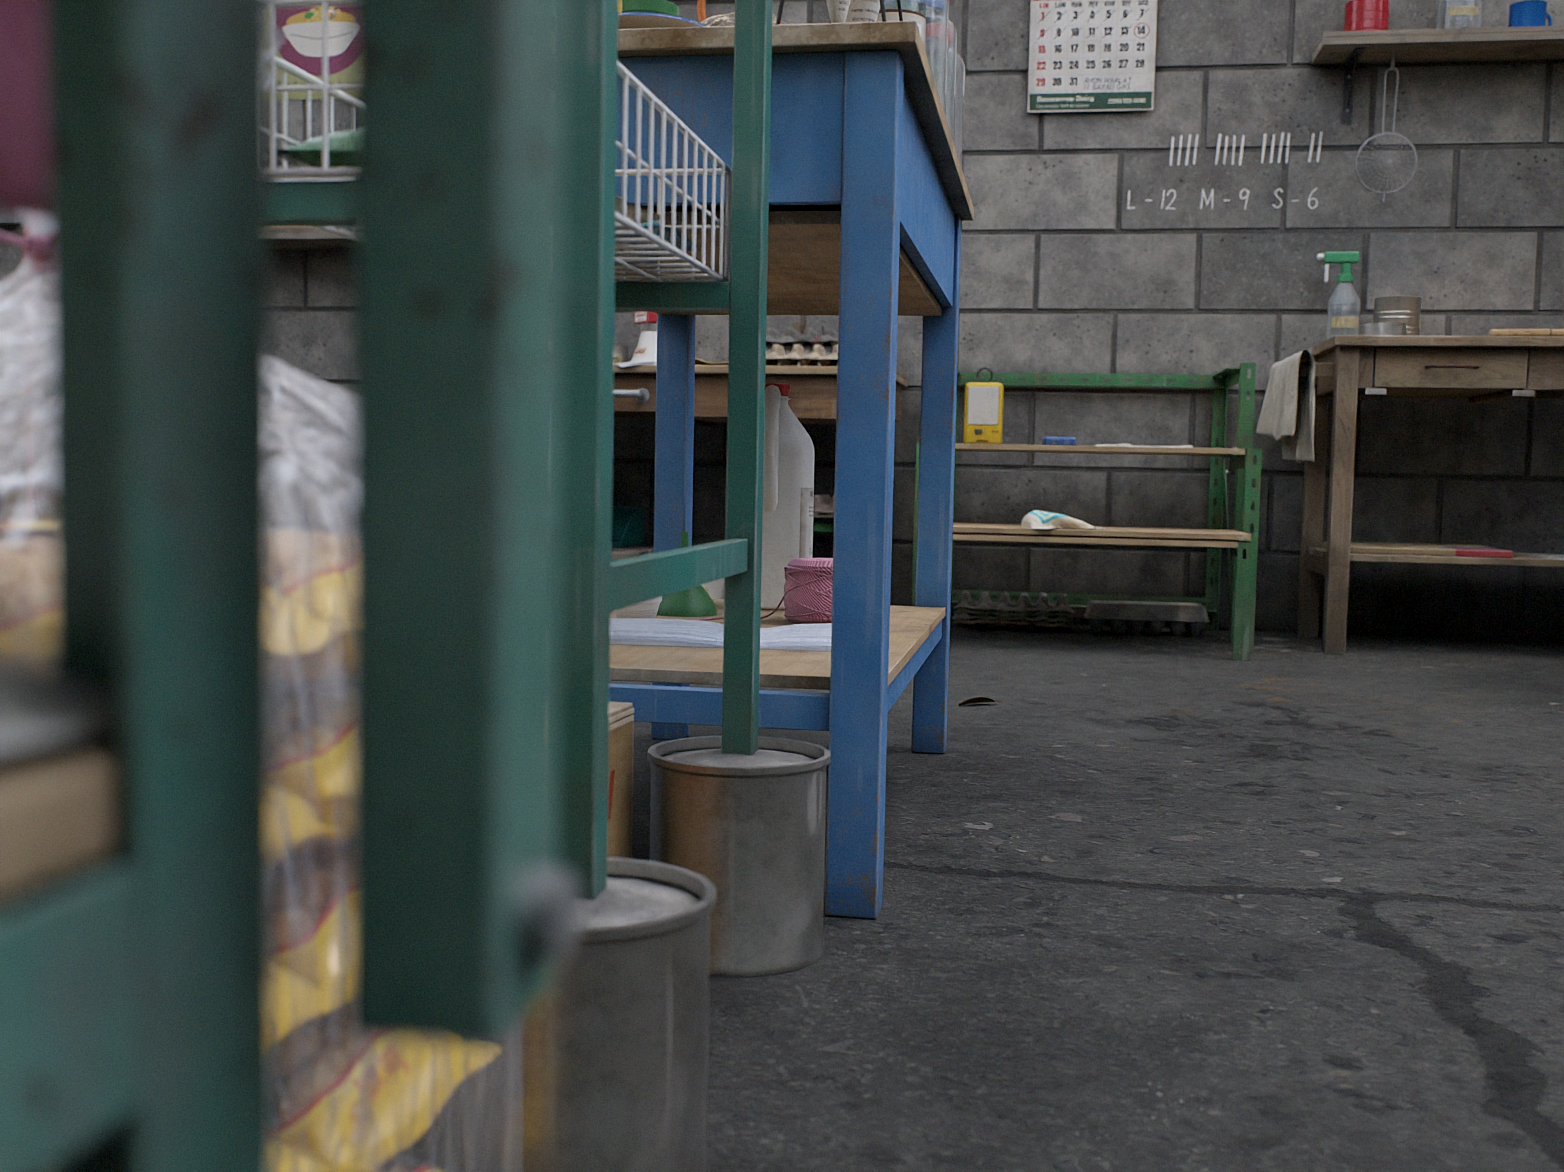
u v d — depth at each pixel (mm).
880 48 1269
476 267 197
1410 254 3821
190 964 198
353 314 201
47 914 169
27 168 306
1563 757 2189
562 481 782
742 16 1170
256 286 209
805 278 1702
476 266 197
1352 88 3776
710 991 1130
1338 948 1266
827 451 4099
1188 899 1405
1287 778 1990
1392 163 3690
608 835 1144
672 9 1346
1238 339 3903
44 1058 170
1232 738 2292
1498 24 3753
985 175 3982
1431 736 2348
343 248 4264
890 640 1662
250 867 212
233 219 202
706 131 1303
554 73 213
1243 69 3864
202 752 199
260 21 208
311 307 4324
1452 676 3095
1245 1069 1001
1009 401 4009
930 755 2101
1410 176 3809
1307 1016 1103
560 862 795
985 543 4049
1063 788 1896
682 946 771
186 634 195
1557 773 2065
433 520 200
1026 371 3997
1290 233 3870
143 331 183
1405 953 1257
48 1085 170
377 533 202
